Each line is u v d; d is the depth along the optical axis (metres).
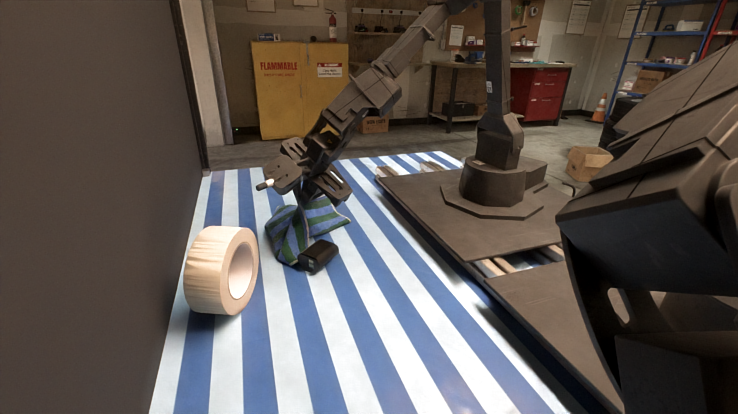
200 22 3.436
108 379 0.283
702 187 0.080
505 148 0.672
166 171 0.566
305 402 0.372
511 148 0.662
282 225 0.663
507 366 0.418
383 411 0.364
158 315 0.430
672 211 0.082
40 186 0.226
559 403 0.376
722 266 0.081
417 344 0.446
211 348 0.434
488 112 0.685
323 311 0.497
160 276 0.459
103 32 0.372
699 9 4.419
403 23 4.540
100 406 0.265
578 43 5.576
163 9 0.723
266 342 0.444
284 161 0.523
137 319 0.361
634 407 0.099
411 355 0.430
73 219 0.261
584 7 5.325
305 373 0.404
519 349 0.442
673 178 0.084
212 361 0.417
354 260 0.614
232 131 3.979
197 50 3.524
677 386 0.087
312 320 0.481
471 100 5.314
